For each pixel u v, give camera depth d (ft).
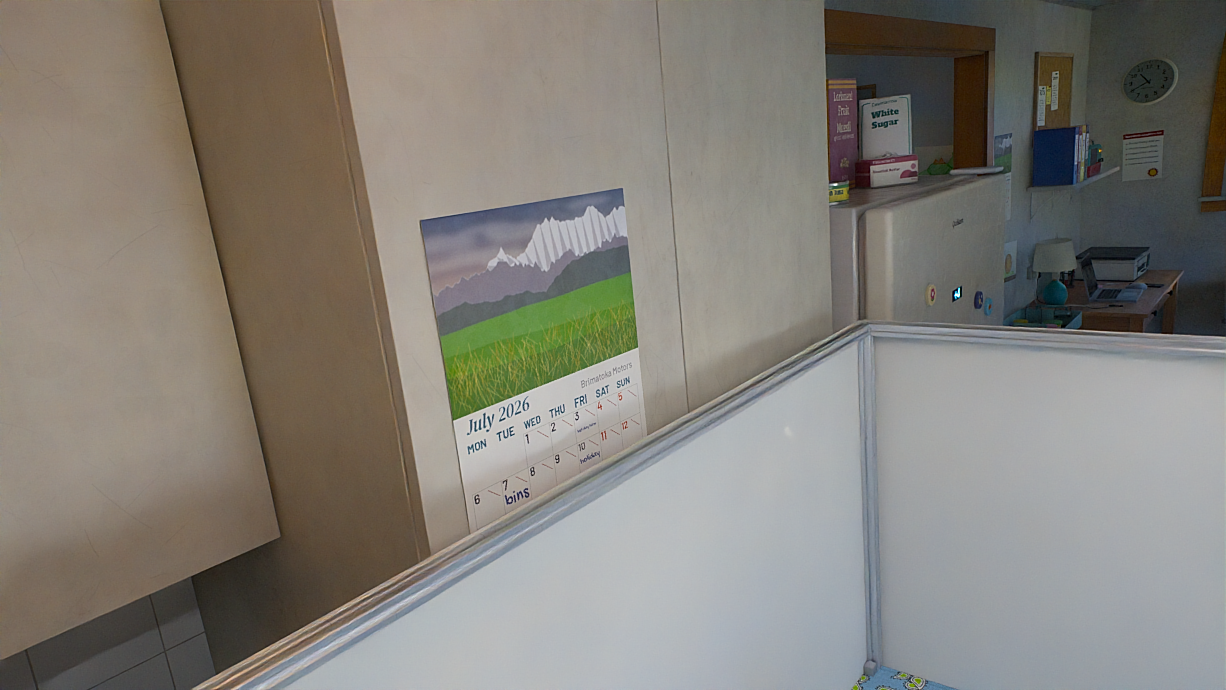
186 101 2.880
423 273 2.532
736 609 3.575
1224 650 3.752
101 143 2.691
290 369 2.917
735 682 3.622
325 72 2.329
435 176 2.535
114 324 2.768
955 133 13.131
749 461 3.559
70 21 2.605
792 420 3.847
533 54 2.800
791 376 3.662
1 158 2.503
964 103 12.897
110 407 2.782
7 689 3.581
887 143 6.276
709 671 3.438
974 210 5.721
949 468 4.302
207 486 3.053
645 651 3.058
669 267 3.502
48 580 2.693
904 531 4.557
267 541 3.252
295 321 2.806
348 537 2.970
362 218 2.410
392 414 2.579
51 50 2.574
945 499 4.361
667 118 3.396
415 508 2.644
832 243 4.885
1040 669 4.285
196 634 4.153
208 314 2.999
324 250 2.575
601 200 3.120
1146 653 3.946
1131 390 3.686
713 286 3.776
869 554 4.673
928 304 5.177
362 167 2.346
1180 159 17.164
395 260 2.452
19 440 2.596
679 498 3.152
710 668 3.442
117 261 2.757
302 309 2.755
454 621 2.309
